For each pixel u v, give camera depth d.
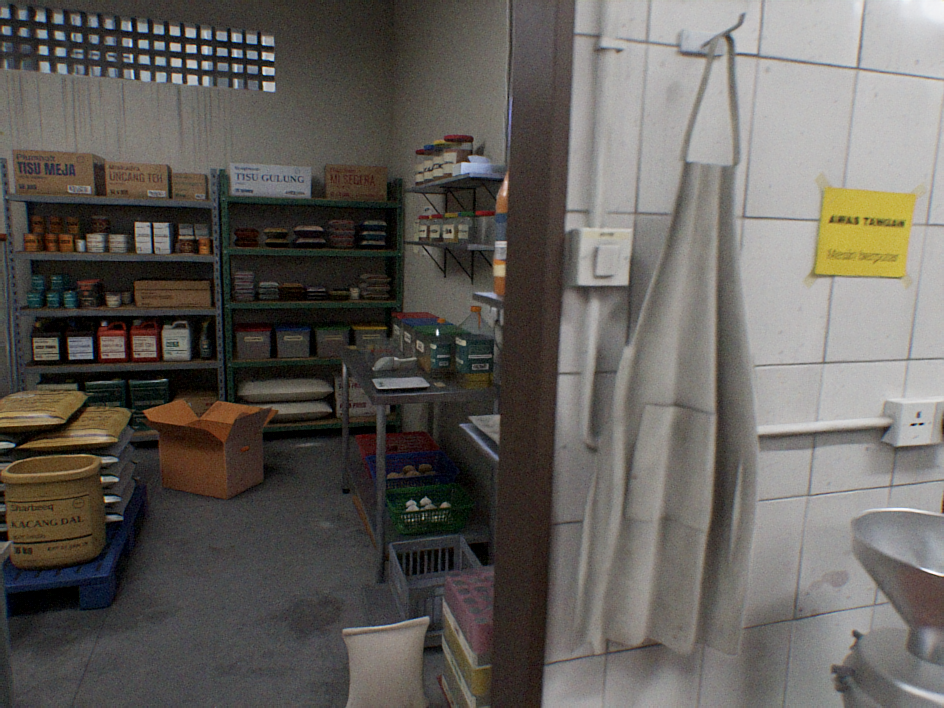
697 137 1.065
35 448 2.849
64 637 2.443
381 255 4.735
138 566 2.967
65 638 2.437
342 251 4.650
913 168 1.205
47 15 4.327
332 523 3.456
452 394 2.725
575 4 0.958
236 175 4.433
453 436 3.700
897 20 1.142
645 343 1.047
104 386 4.429
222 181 4.346
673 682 1.238
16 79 4.309
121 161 4.562
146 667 2.288
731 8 1.046
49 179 4.108
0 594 1.500
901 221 1.214
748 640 1.277
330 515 3.552
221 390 4.561
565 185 0.999
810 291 1.183
